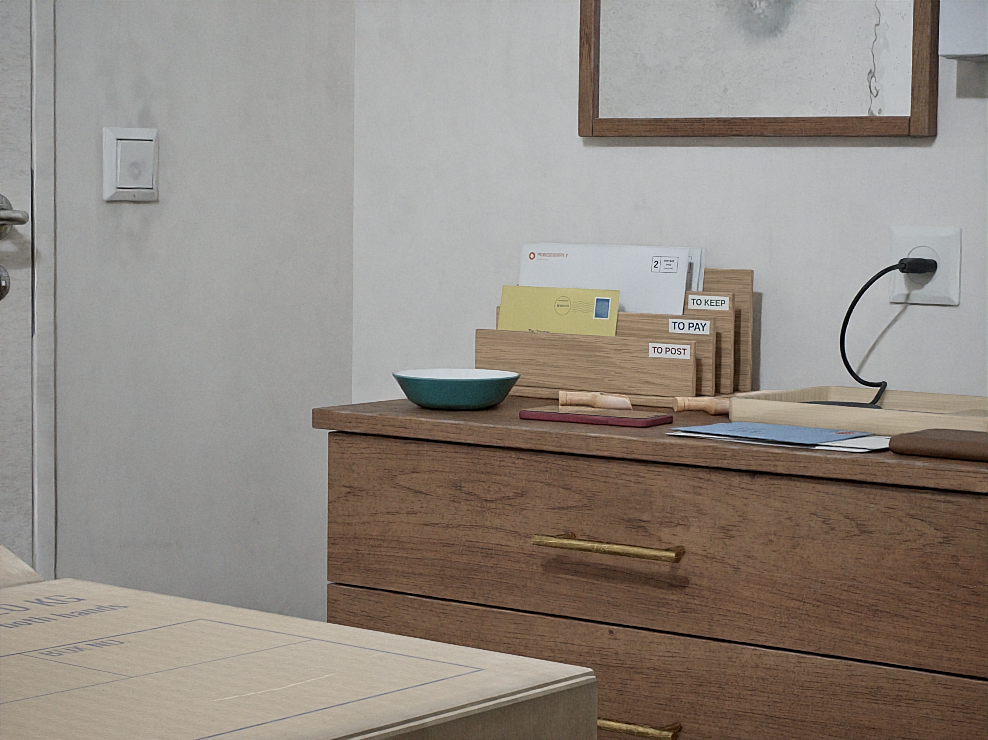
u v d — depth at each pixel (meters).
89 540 2.688
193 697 0.607
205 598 2.850
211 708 0.595
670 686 2.259
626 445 2.259
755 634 2.199
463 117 2.916
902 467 2.083
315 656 0.662
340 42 2.991
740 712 2.213
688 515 2.236
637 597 2.276
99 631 0.696
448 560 2.414
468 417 2.421
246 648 0.672
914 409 2.471
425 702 0.606
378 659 0.659
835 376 2.623
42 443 2.605
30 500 2.598
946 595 2.078
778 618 2.183
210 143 2.810
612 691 2.300
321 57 2.964
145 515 2.759
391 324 3.005
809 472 2.140
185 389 2.801
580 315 2.653
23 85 2.555
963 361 2.529
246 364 2.885
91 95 2.650
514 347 2.663
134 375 2.731
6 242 2.548
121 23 2.681
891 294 2.568
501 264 2.894
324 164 2.980
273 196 2.906
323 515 3.019
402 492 2.446
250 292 2.883
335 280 3.011
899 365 2.575
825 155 2.615
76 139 2.635
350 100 3.014
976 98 2.502
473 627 2.400
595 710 0.643
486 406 2.493
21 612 0.723
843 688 2.146
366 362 3.034
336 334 3.019
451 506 2.408
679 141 2.729
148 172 2.712
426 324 2.970
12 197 2.551
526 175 2.863
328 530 2.511
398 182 2.984
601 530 2.297
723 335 2.596
